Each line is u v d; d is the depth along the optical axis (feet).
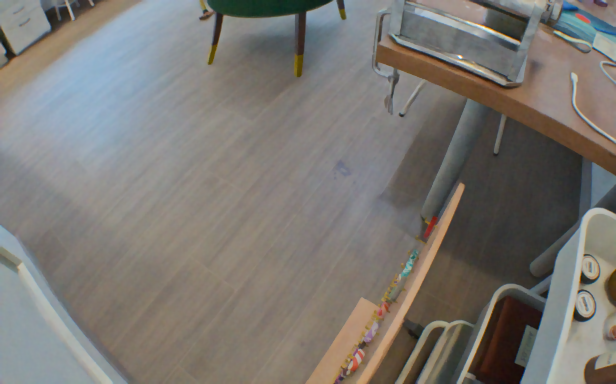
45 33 7.283
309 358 2.845
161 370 2.740
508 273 3.225
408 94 4.894
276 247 3.513
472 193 3.841
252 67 5.366
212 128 4.554
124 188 3.997
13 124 4.985
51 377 1.567
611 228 0.991
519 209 3.684
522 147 4.270
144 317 3.047
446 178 2.969
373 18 6.348
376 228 3.615
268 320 3.063
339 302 3.156
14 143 4.657
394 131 4.442
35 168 4.272
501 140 4.346
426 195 3.843
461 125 2.494
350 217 3.703
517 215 3.637
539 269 3.016
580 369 0.862
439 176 3.046
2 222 3.688
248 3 4.328
